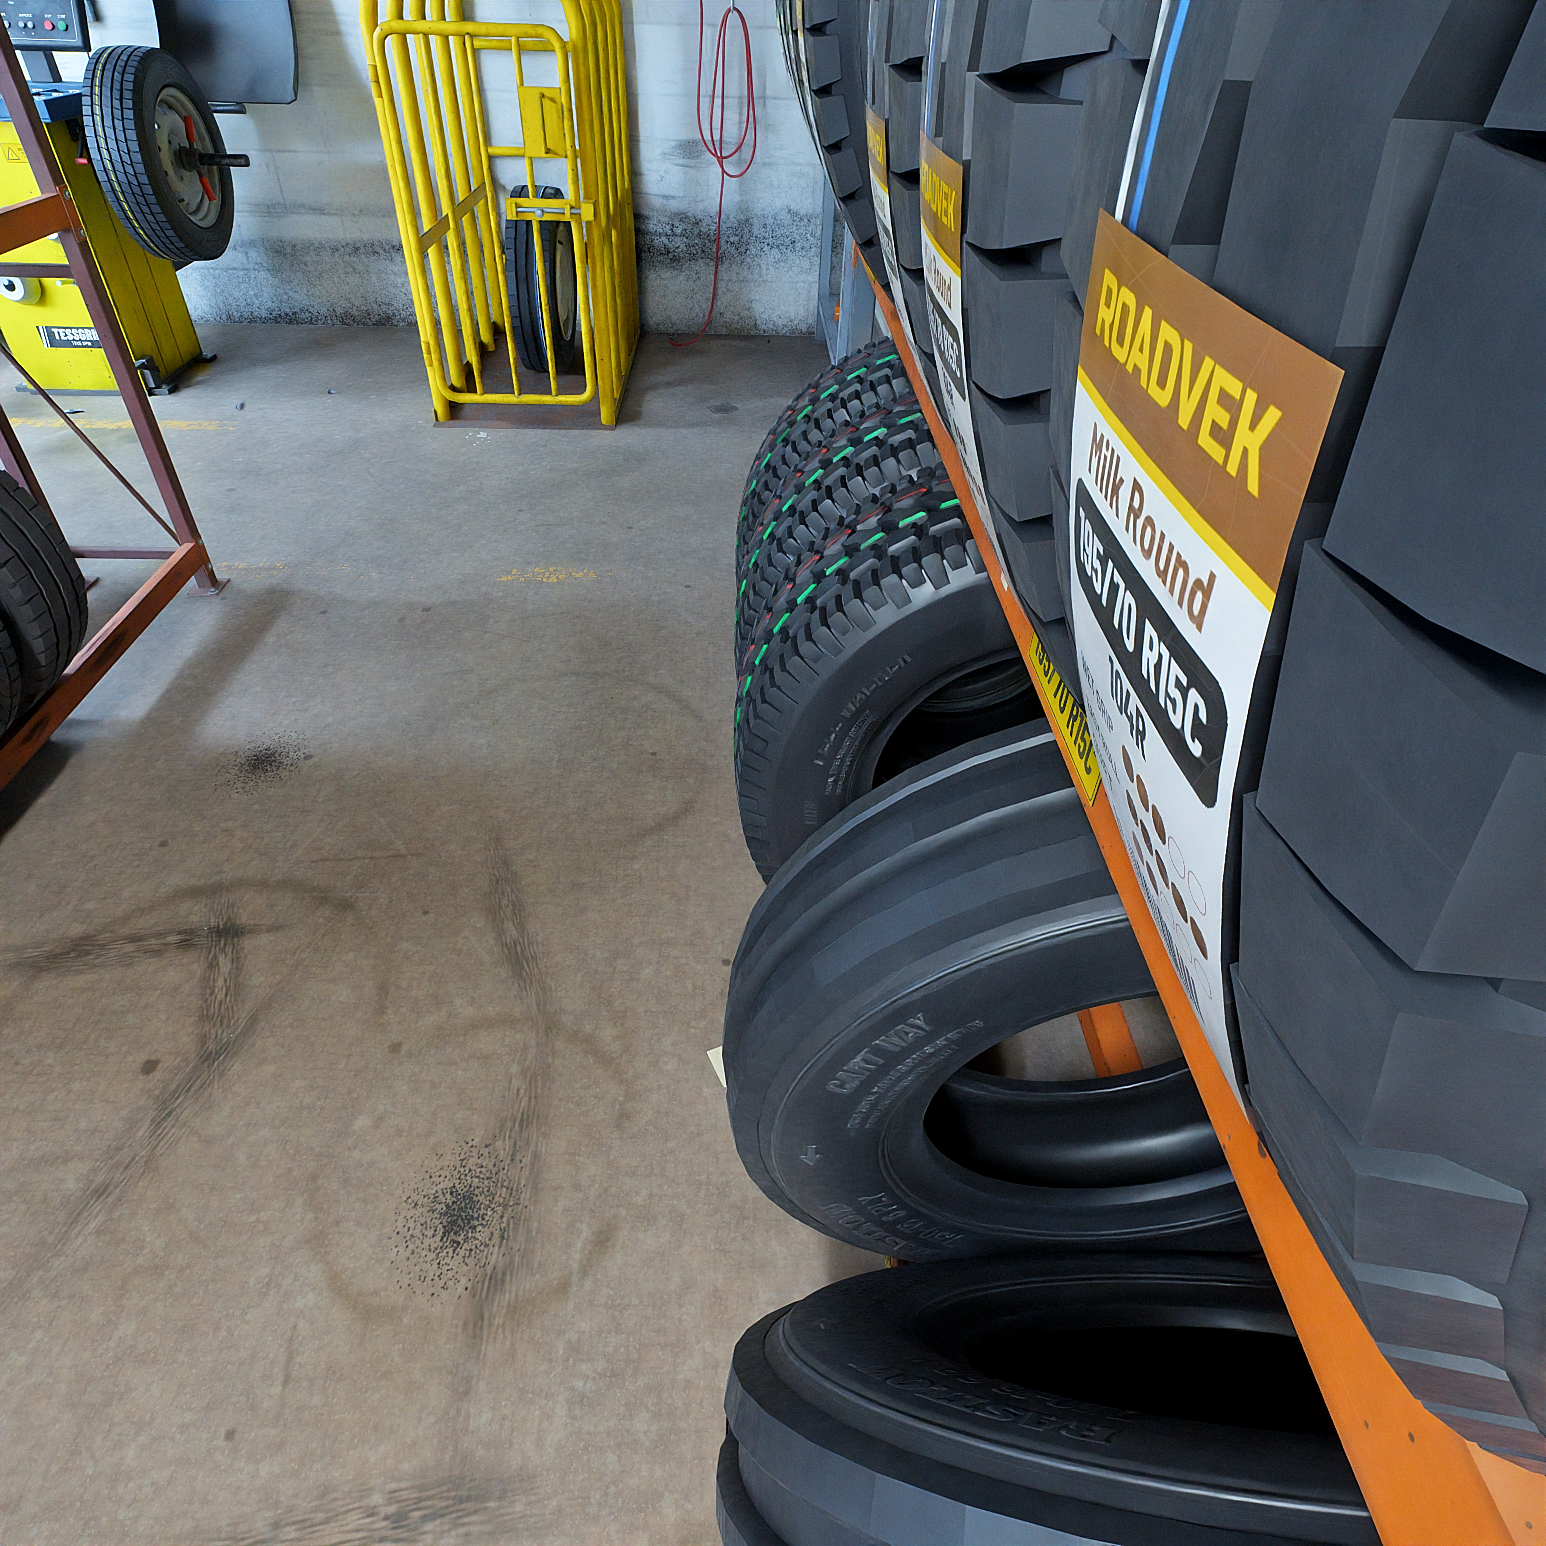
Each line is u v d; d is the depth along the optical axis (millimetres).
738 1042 927
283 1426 1132
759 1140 918
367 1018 1566
